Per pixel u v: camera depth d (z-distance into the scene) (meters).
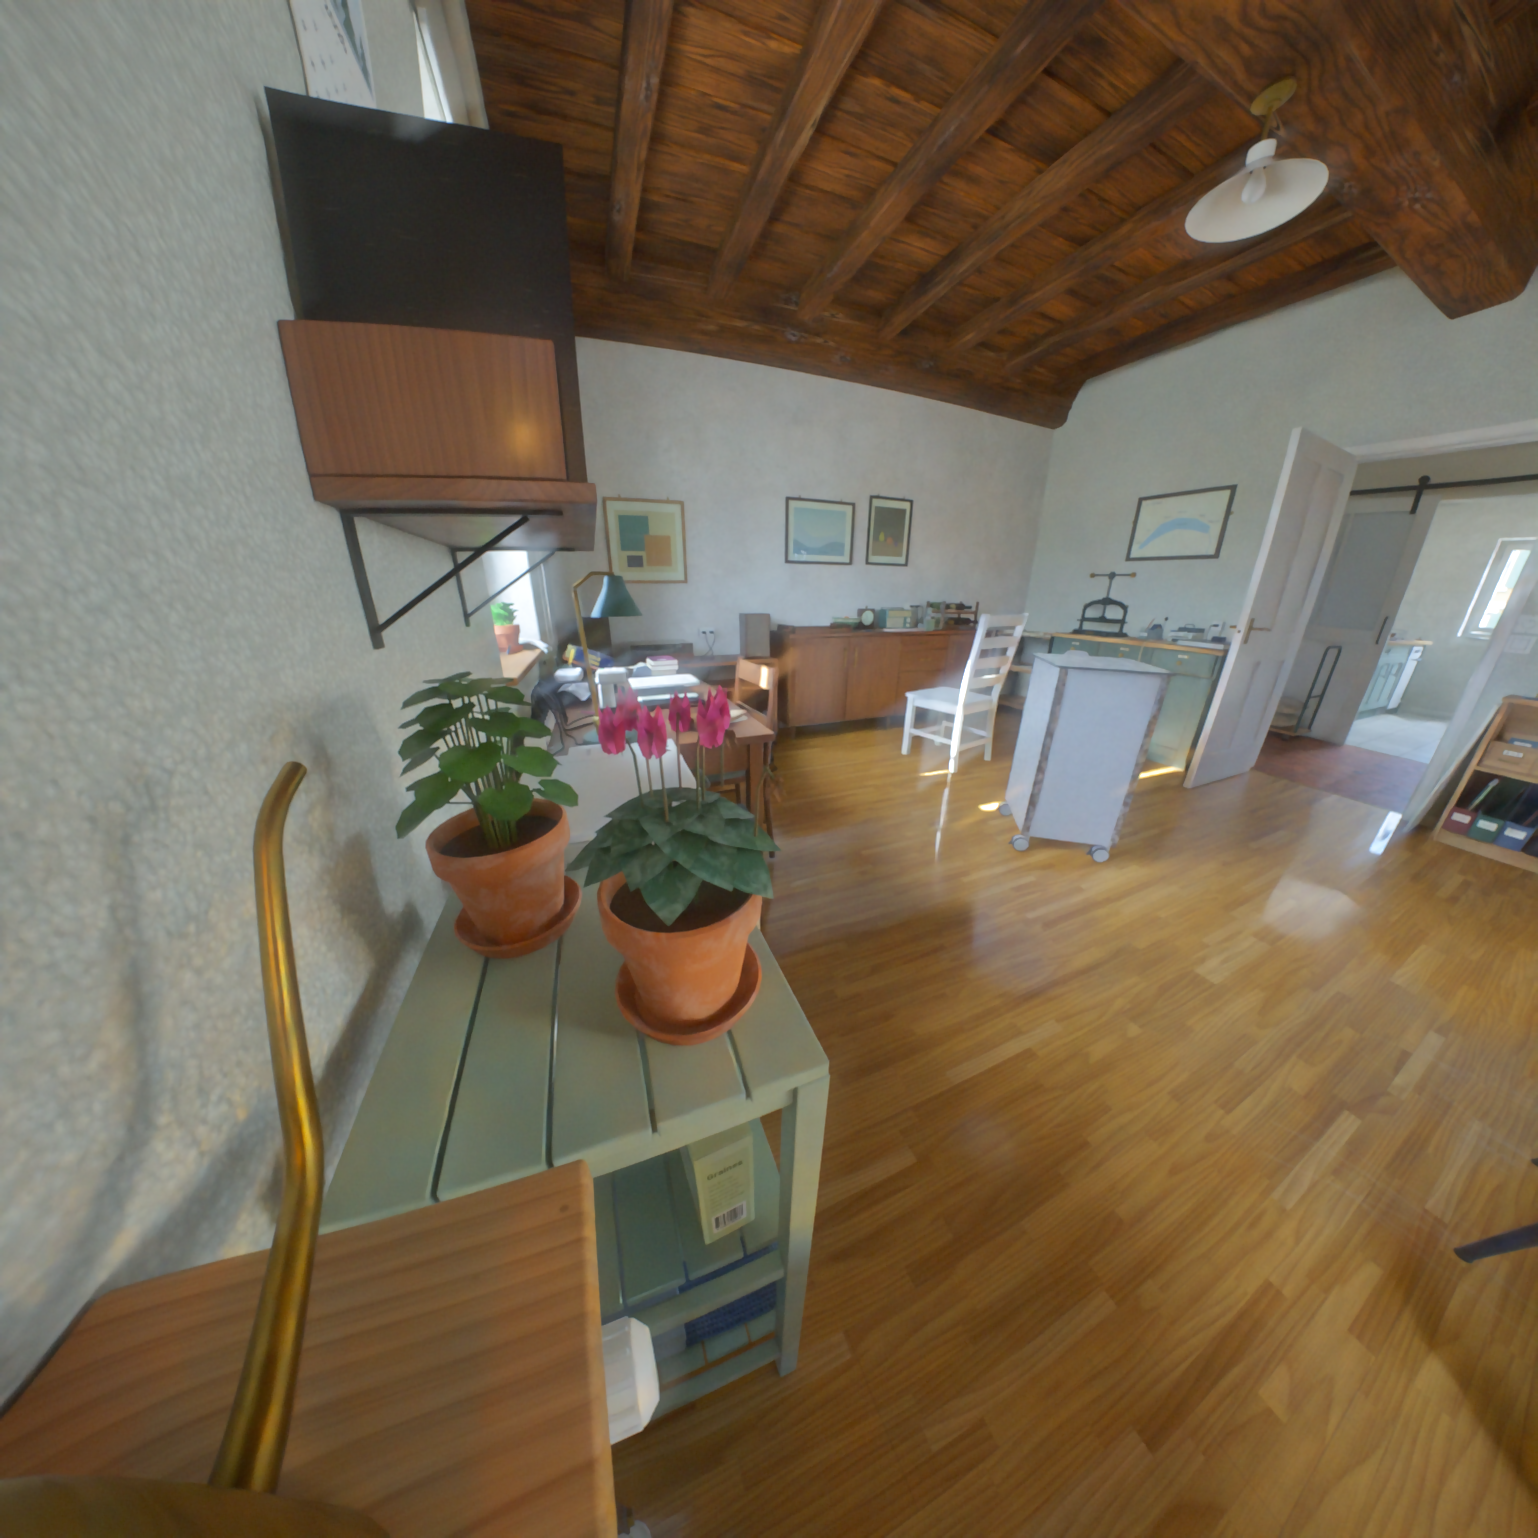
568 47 1.257
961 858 1.986
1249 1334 0.594
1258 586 2.234
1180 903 1.654
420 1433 0.119
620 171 1.654
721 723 0.266
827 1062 0.314
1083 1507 0.462
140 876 0.195
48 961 0.149
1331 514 2.314
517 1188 0.191
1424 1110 0.874
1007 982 1.329
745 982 0.374
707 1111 0.285
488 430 0.411
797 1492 0.488
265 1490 0.095
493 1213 0.181
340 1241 0.165
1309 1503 0.452
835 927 1.573
